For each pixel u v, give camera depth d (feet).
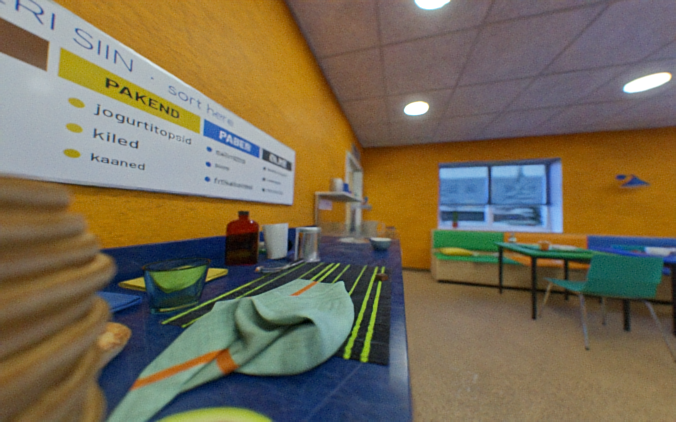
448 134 9.381
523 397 3.205
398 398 0.575
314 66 4.888
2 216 0.243
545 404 3.092
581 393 3.298
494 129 8.758
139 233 1.640
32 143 1.127
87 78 1.320
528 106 6.903
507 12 3.752
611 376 3.667
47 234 0.286
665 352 4.360
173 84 1.820
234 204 2.585
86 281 0.332
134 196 1.605
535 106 6.895
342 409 0.540
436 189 10.305
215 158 2.251
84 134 1.312
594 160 8.726
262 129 3.084
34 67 1.129
